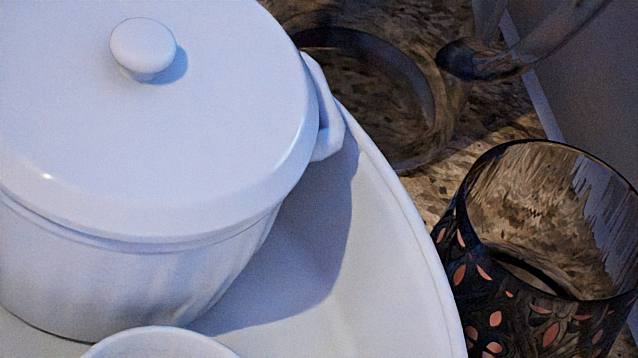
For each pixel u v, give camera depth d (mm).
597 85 781
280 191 568
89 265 560
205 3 606
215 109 574
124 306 580
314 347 636
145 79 574
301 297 650
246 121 575
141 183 546
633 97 752
